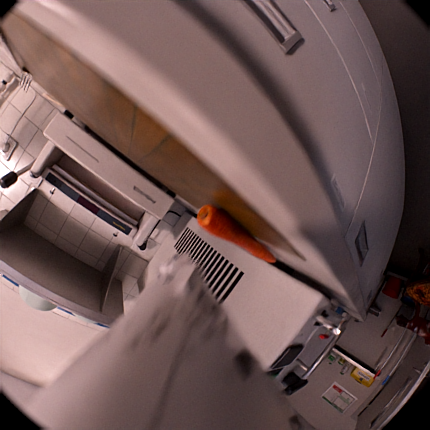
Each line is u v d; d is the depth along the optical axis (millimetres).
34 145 441
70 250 571
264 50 96
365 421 565
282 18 98
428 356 470
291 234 108
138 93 59
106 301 500
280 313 241
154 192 386
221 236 182
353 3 186
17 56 92
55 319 555
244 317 280
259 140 69
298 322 211
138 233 501
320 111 134
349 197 191
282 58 104
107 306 480
